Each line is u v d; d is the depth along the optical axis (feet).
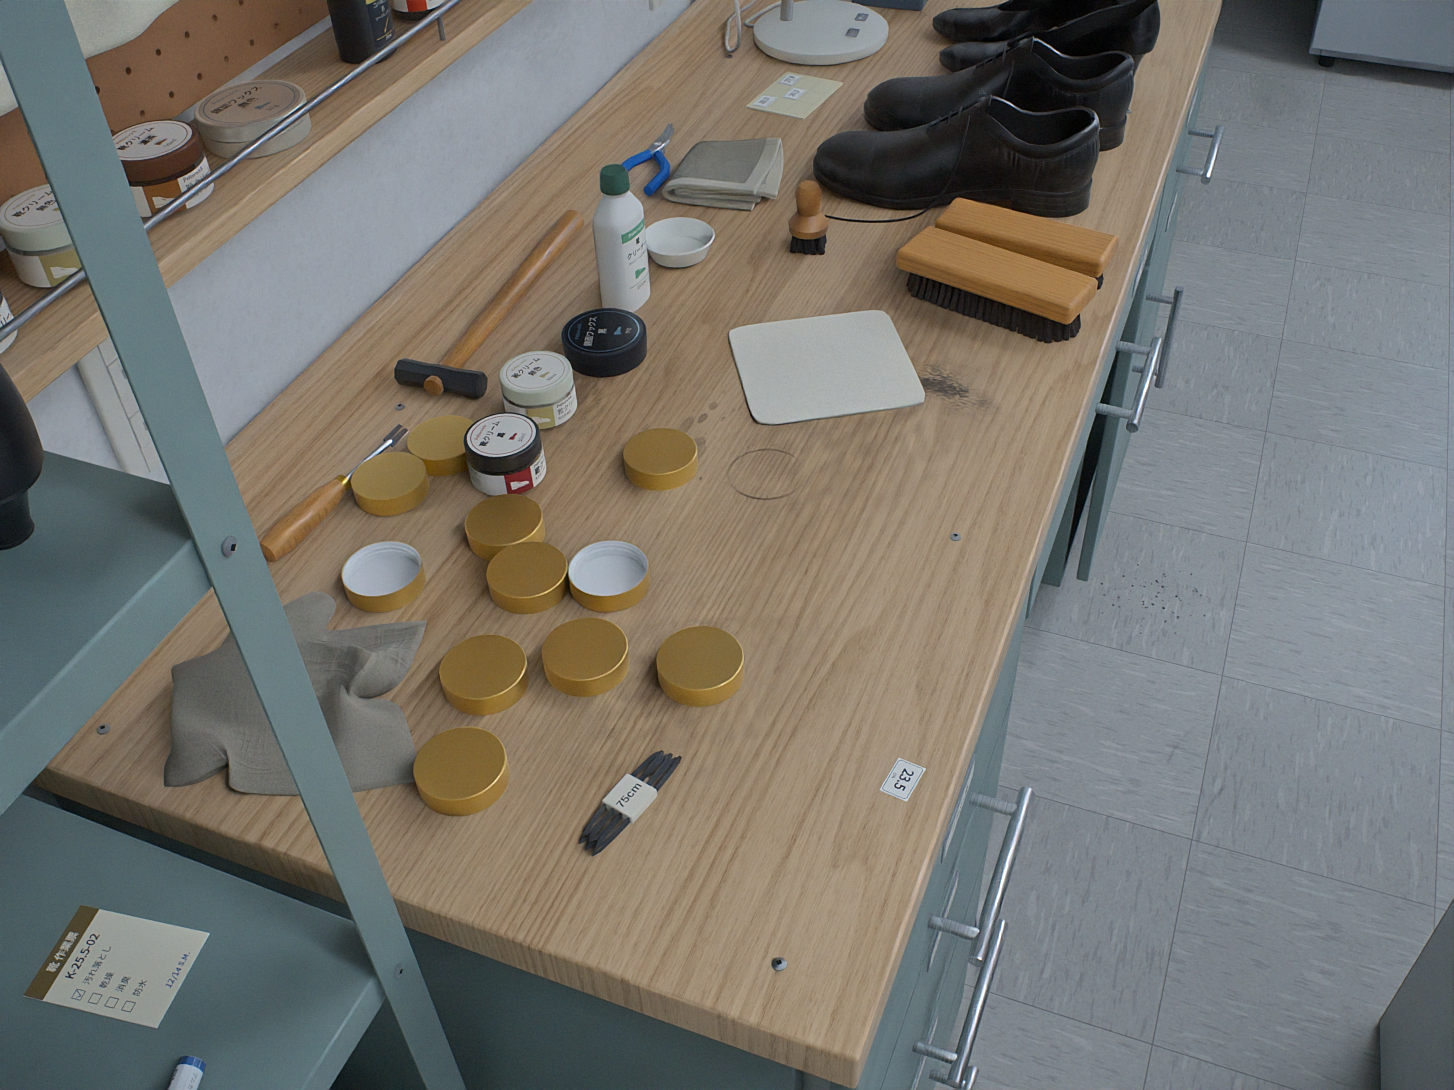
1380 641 6.760
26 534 1.833
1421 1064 4.662
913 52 5.650
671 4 5.654
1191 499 7.592
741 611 3.295
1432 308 8.908
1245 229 9.710
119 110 2.953
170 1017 2.553
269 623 2.014
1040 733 6.414
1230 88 11.414
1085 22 5.279
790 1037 2.491
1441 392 8.238
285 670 2.080
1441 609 6.905
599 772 2.952
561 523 3.552
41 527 1.854
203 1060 2.487
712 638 3.153
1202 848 5.911
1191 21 5.814
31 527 1.842
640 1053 2.872
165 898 2.748
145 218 2.902
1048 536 3.773
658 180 4.833
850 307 4.250
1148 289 5.778
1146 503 7.580
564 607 3.326
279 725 2.098
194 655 3.248
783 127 5.177
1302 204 9.951
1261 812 6.036
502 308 4.210
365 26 3.377
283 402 3.731
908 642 3.202
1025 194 4.578
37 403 3.026
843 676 3.131
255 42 3.302
